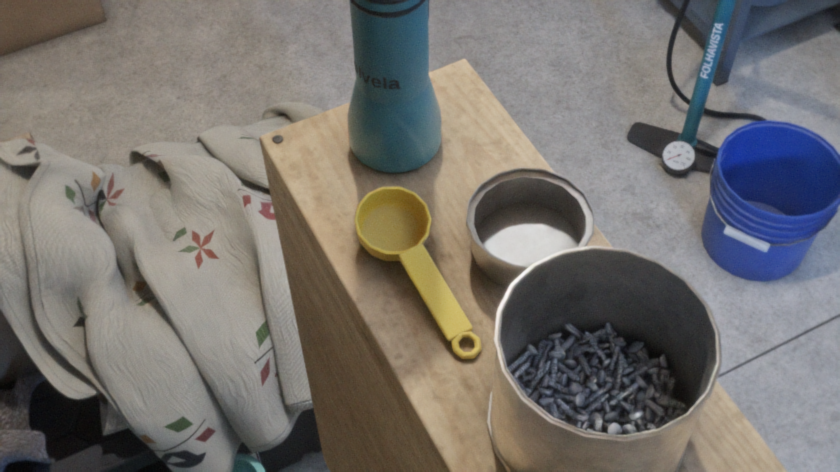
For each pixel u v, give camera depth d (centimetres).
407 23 55.8
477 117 67.2
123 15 266.9
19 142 149.4
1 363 158.7
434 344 57.2
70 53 258.9
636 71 251.8
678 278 49.4
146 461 154.2
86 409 160.4
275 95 249.2
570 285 52.6
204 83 251.9
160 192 165.5
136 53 258.5
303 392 155.2
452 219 62.3
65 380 145.6
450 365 56.4
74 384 145.6
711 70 214.1
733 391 200.4
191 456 151.5
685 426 46.2
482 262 59.1
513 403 47.4
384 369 58.5
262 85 251.2
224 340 147.6
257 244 150.1
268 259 149.9
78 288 144.8
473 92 68.5
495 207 62.1
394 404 59.5
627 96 246.9
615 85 249.1
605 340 55.8
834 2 246.1
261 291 153.0
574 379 54.2
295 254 71.2
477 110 67.5
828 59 253.0
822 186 210.7
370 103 60.9
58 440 157.4
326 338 73.0
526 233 61.2
